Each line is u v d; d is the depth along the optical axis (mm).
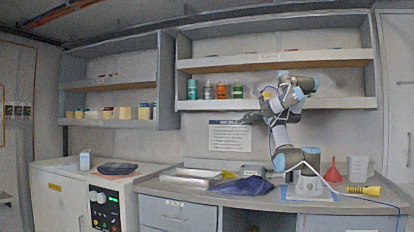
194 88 1584
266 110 988
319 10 1418
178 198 1105
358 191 946
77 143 2206
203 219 1066
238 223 1347
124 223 1207
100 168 1392
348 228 823
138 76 1555
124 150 1970
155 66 1876
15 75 1750
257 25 1440
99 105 2098
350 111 1337
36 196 1551
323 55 1202
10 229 1600
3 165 1625
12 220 1634
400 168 1194
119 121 1605
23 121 1794
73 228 1376
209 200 1046
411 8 1171
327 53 1194
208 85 1564
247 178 1262
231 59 1402
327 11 1397
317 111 1417
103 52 1961
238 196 1051
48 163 1607
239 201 994
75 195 1363
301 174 1029
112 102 2036
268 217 1491
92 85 1722
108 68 2071
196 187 1203
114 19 1805
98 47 1807
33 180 1565
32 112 1917
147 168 1644
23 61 1818
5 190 1616
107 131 2050
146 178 1304
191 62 1500
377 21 1266
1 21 1565
